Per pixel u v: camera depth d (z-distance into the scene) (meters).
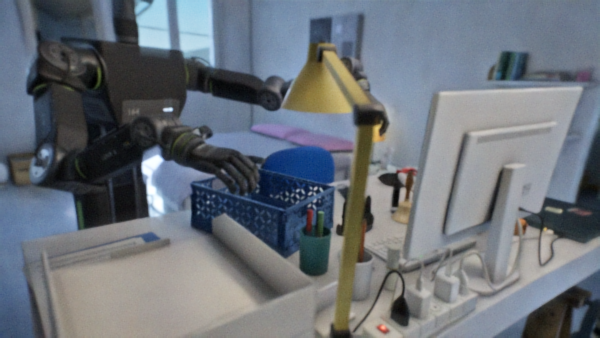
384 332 0.622
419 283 0.664
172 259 0.629
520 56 2.729
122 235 1.002
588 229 1.160
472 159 0.713
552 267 0.964
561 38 2.679
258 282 0.573
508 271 0.901
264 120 5.571
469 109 0.676
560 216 1.250
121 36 1.120
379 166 3.780
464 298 0.738
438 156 0.665
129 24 1.115
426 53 3.410
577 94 0.919
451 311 0.707
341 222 1.147
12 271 2.430
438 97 0.614
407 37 3.533
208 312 0.502
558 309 1.342
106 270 0.594
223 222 0.677
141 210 1.421
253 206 0.923
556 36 2.697
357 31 3.873
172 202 2.919
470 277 0.861
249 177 0.636
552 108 0.869
